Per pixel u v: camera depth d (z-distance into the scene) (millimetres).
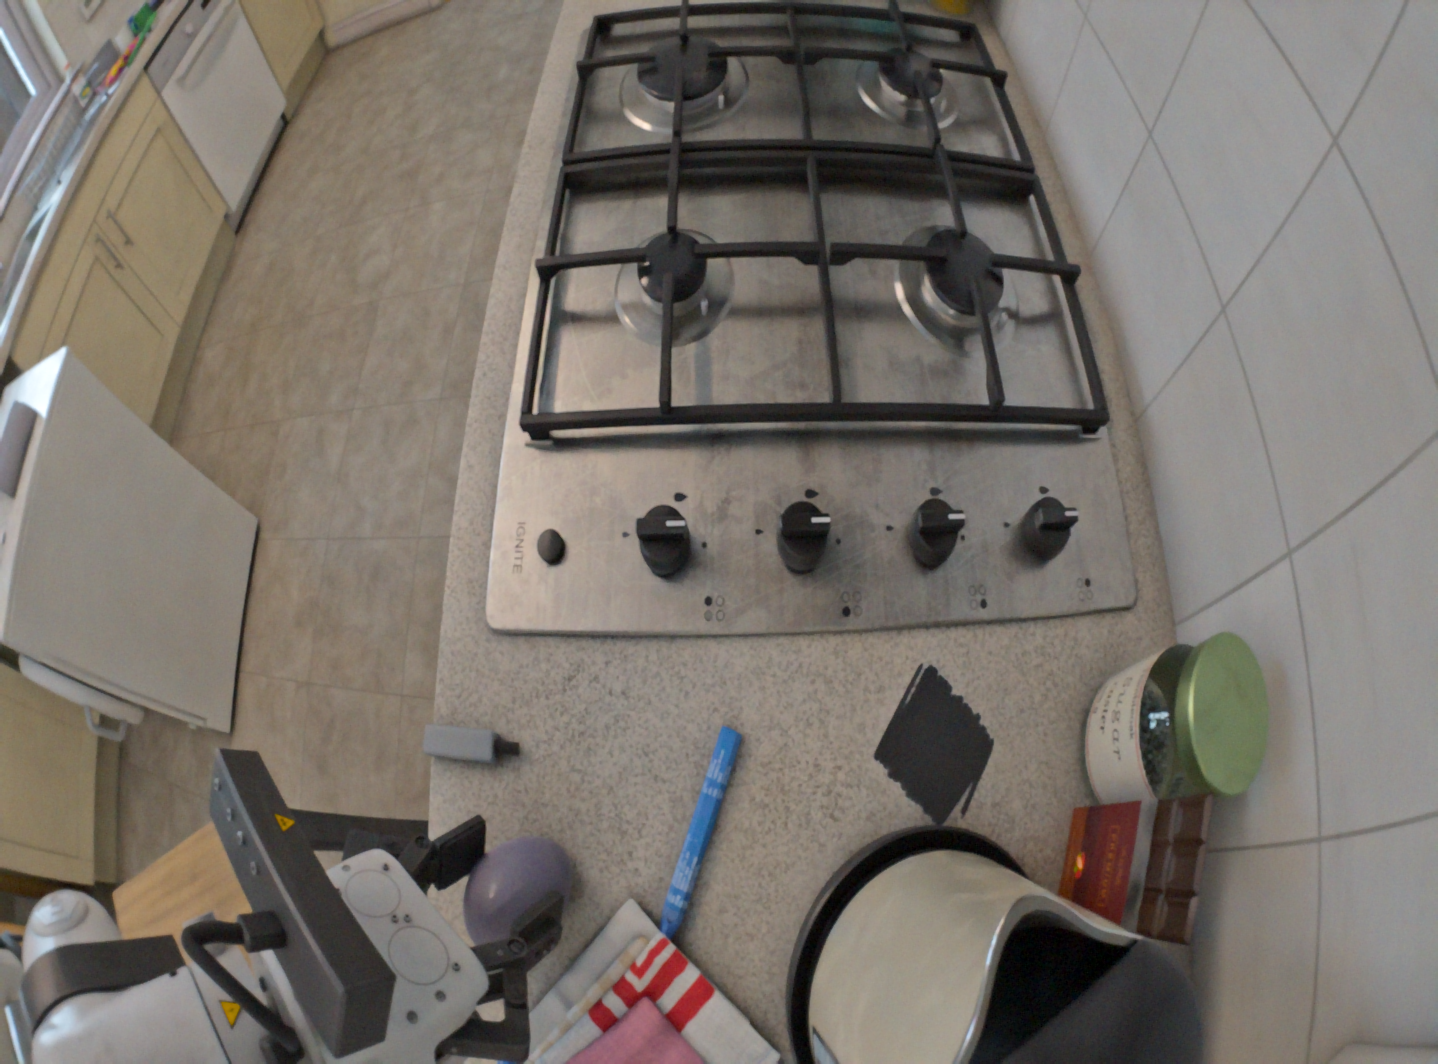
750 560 411
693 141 511
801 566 395
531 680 396
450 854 305
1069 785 358
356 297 1685
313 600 1373
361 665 1319
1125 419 443
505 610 405
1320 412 223
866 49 587
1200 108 297
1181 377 372
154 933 421
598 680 395
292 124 2097
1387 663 164
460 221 1750
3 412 646
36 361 836
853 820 362
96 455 784
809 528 381
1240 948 254
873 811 363
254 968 184
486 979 236
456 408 1528
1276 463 268
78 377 709
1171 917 212
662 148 510
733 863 357
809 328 466
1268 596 277
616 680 395
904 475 426
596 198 520
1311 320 224
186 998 125
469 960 237
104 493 814
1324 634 220
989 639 393
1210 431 340
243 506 1472
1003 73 526
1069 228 509
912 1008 186
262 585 1390
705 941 342
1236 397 307
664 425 432
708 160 506
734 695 389
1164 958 138
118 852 1104
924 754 372
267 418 1565
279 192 1931
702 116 547
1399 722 149
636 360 462
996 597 396
